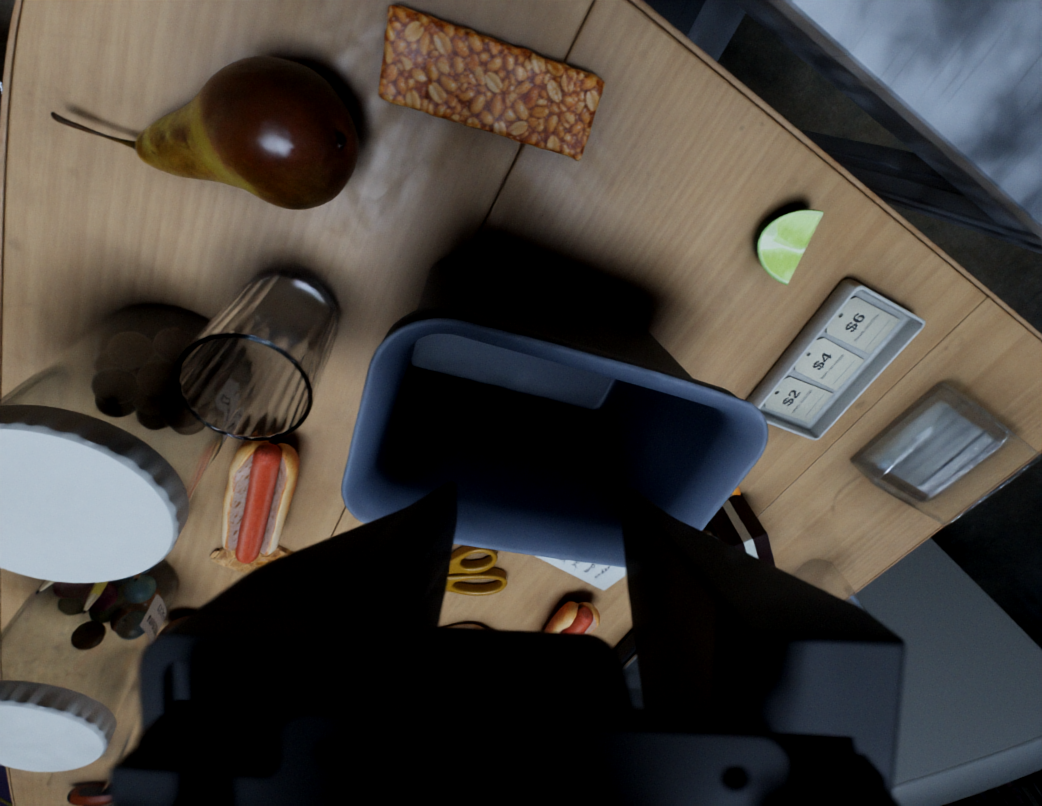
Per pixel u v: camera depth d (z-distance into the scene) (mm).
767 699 65
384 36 248
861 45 257
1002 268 1475
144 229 293
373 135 283
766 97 1121
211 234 300
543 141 284
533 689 55
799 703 65
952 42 262
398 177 297
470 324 204
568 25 266
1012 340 439
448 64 257
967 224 433
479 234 324
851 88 303
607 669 59
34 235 287
